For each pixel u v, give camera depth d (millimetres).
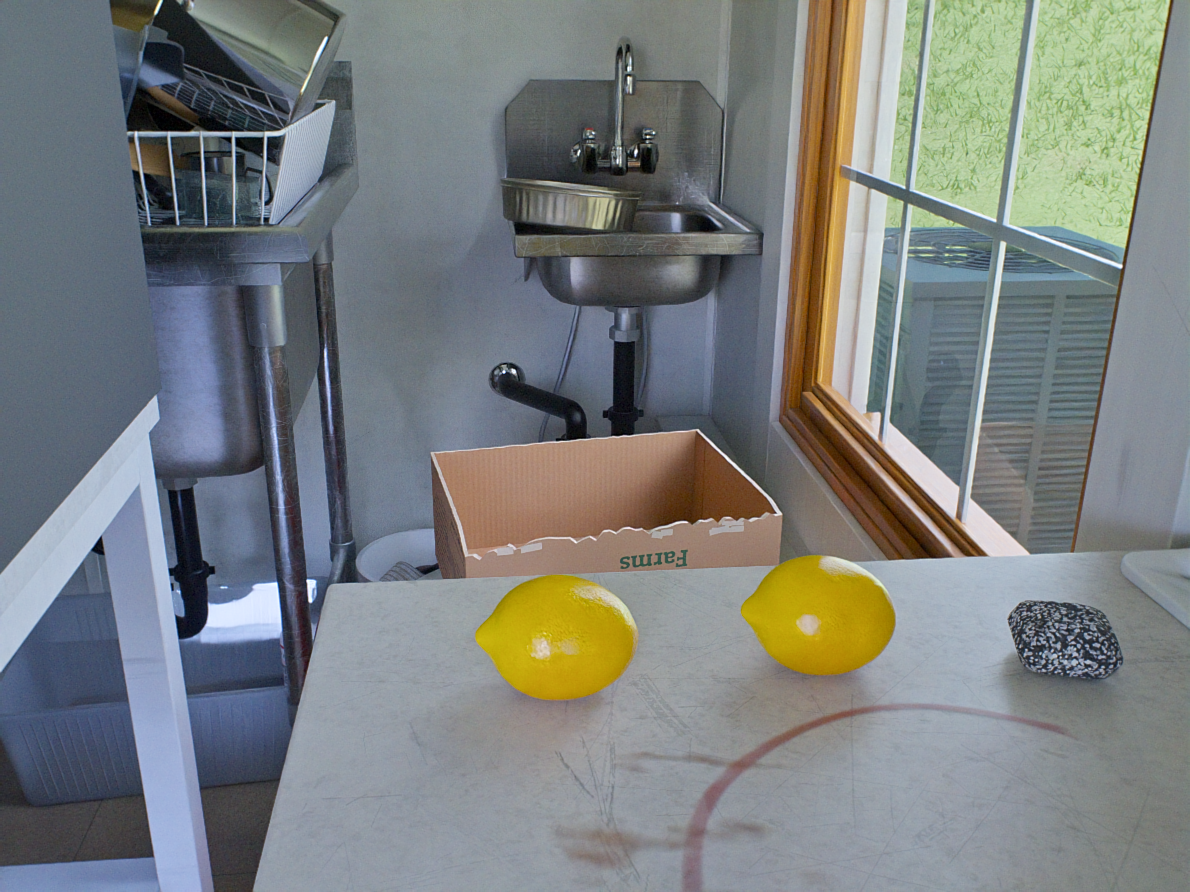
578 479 1485
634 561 1234
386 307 2056
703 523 1241
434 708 514
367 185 1974
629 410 1943
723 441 2060
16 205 781
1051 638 533
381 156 1959
